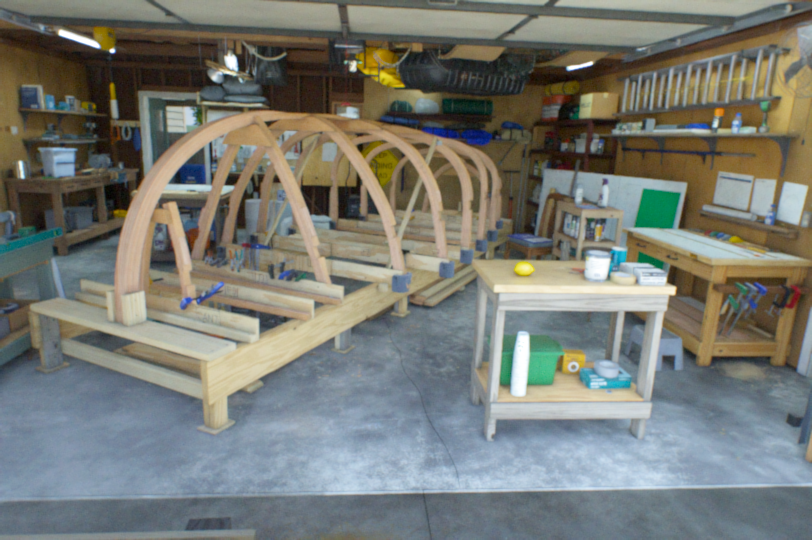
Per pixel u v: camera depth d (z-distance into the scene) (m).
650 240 4.402
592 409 2.761
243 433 2.774
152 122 8.307
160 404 3.037
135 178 8.271
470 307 5.002
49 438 2.668
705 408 3.219
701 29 3.610
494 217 6.266
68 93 7.454
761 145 4.192
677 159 5.310
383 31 4.128
